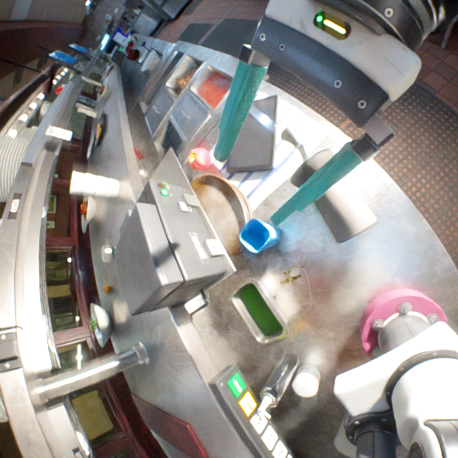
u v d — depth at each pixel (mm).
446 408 58
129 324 461
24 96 514
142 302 209
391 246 274
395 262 268
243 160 463
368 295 296
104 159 718
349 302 318
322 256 358
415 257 245
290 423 362
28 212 341
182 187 358
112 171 590
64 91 594
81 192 422
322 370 335
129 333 468
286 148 408
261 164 430
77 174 398
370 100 51
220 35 1856
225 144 149
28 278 288
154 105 889
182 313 332
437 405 66
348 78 52
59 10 1089
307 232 380
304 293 379
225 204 463
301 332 376
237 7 1679
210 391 254
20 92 454
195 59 697
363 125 62
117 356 344
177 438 327
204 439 267
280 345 405
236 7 1692
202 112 603
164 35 3363
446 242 673
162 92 845
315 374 324
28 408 112
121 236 256
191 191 339
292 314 393
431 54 548
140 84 1154
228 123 129
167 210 257
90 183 430
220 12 1918
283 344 401
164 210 252
